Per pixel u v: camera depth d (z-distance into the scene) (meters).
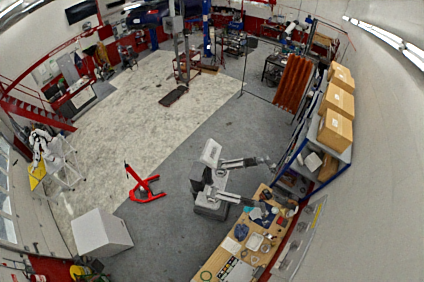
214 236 2.397
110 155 3.287
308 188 1.870
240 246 1.575
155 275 1.901
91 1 2.464
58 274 1.086
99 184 2.826
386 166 0.572
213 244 2.310
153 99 4.500
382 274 0.228
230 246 1.577
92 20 2.959
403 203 0.332
